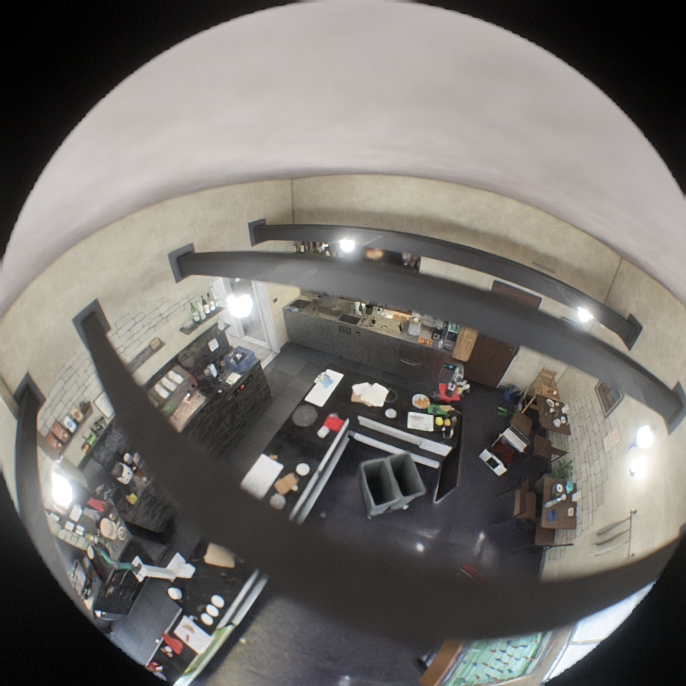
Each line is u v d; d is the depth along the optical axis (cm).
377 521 245.9
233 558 28.5
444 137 57.0
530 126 21.5
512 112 19.2
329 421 251.2
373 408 267.0
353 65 14.6
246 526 34.1
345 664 90.5
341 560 31.1
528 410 370.5
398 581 27.8
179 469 40.4
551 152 29.6
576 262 206.3
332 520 245.8
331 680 65.4
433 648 93.8
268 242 336.6
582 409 235.4
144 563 118.0
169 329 224.8
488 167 88.4
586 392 235.6
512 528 216.3
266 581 26.3
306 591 25.9
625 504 79.9
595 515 119.9
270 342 470.2
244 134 48.9
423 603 23.9
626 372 78.3
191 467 41.4
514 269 195.1
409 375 415.6
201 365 292.1
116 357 68.9
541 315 103.6
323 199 320.9
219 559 129.0
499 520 229.6
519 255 253.5
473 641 14.6
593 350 89.2
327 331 431.2
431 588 26.1
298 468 208.0
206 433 256.7
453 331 334.5
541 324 101.8
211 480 40.1
